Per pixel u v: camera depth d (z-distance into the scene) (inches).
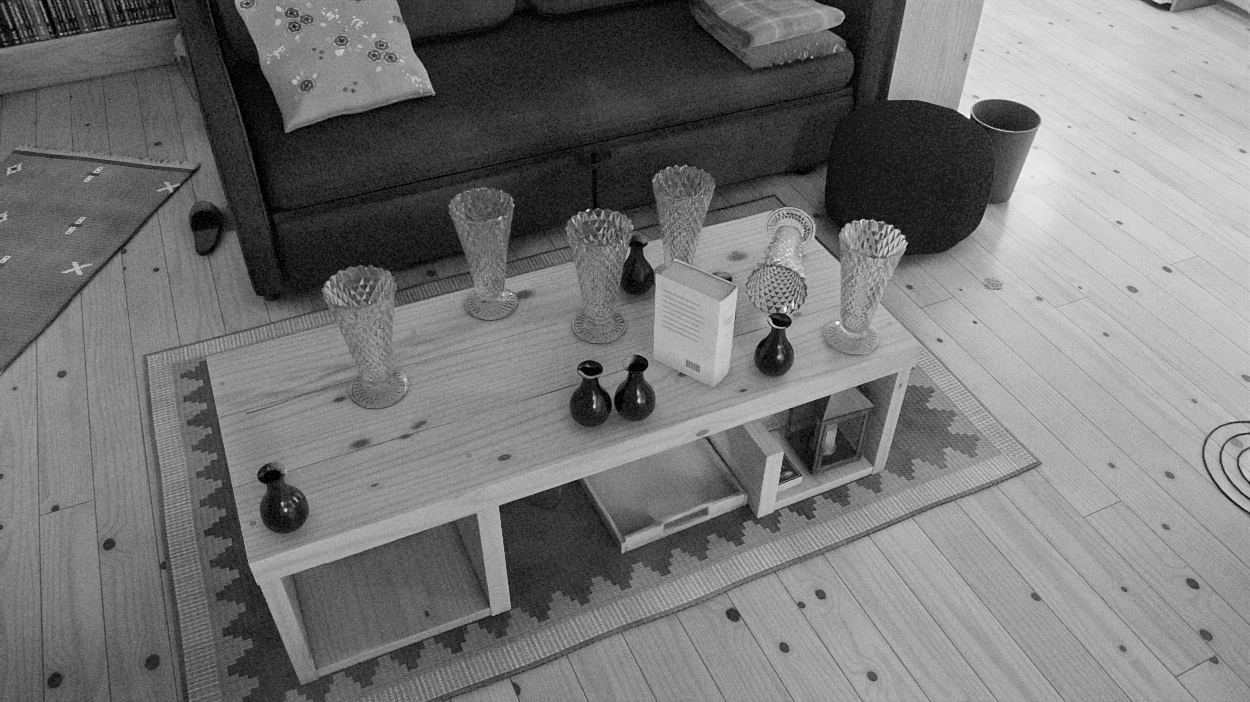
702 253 88.72
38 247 114.12
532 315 81.91
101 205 120.78
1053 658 76.33
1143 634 77.98
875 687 74.38
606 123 109.66
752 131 119.71
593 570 81.72
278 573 64.65
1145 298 110.41
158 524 84.73
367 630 75.77
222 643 75.98
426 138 102.47
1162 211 123.80
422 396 74.62
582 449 70.85
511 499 70.05
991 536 85.19
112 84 145.27
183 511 85.53
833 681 74.73
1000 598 80.45
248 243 100.67
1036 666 75.80
